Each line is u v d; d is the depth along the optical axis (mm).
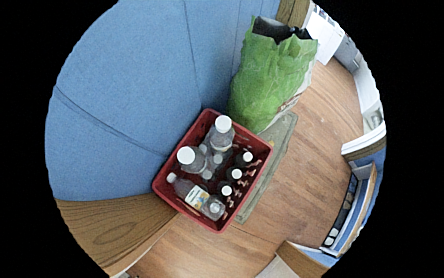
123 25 70
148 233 206
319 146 1050
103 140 146
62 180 72
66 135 75
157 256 783
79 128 95
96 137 131
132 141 219
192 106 367
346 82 1378
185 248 825
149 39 120
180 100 292
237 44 352
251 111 378
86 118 103
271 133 694
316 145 1053
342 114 1164
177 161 440
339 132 1093
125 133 187
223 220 374
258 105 337
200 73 293
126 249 119
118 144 182
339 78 1377
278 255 720
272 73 231
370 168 598
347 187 911
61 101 50
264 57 204
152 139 277
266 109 351
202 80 324
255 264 766
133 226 192
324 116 1142
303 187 952
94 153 136
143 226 217
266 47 185
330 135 1082
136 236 170
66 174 83
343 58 1319
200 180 623
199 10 139
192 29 167
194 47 209
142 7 67
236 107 435
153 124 251
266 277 612
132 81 144
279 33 244
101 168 161
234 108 452
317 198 915
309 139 1069
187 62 225
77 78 61
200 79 312
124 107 158
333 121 1129
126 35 86
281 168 1003
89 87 86
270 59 208
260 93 301
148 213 284
